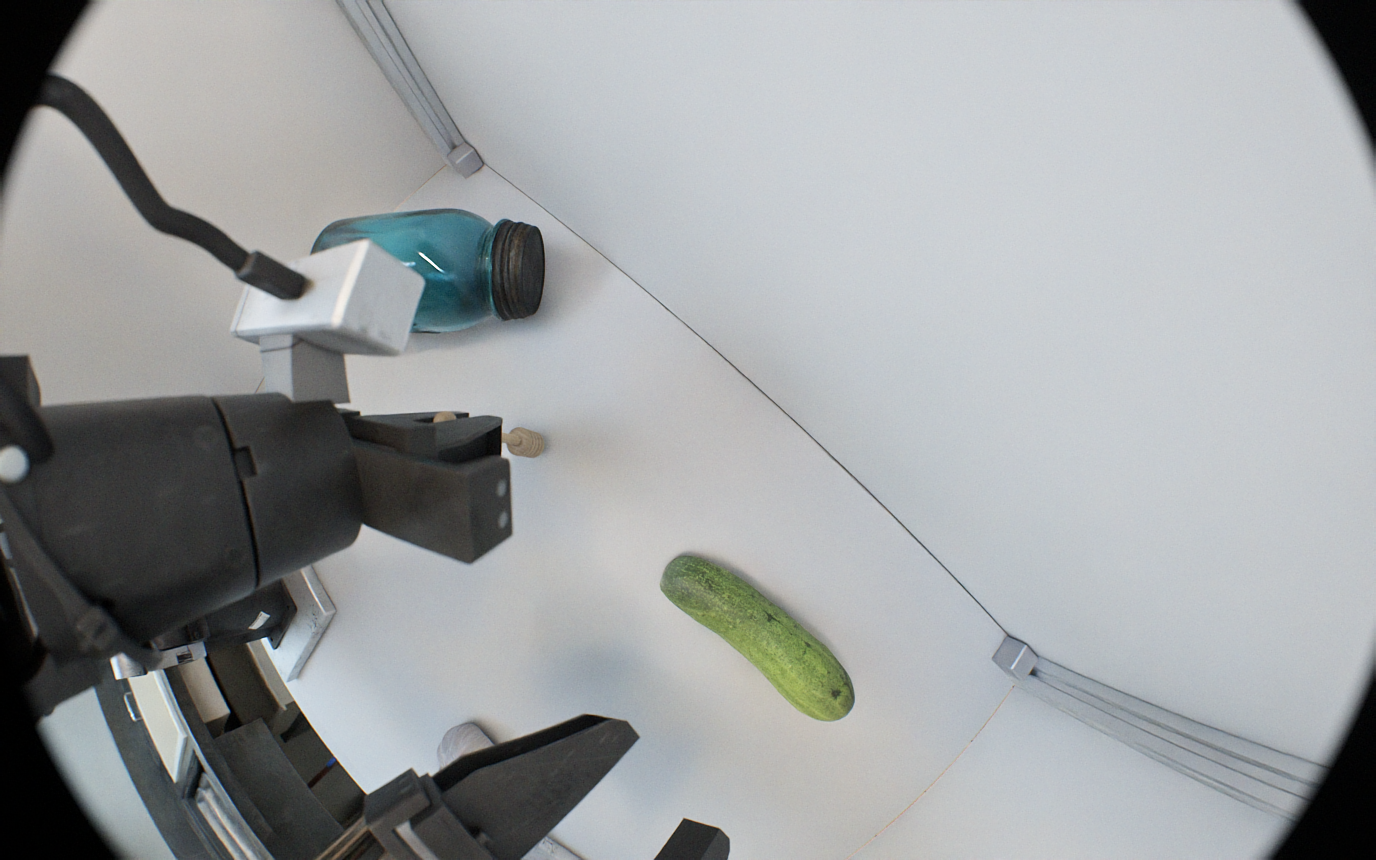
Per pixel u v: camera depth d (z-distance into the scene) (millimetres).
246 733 253
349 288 61
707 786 201
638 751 208
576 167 183
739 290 172
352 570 230
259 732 282
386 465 80
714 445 256
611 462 253
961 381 101
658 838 187
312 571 223
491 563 237
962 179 56
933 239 73
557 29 90
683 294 229
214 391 207
